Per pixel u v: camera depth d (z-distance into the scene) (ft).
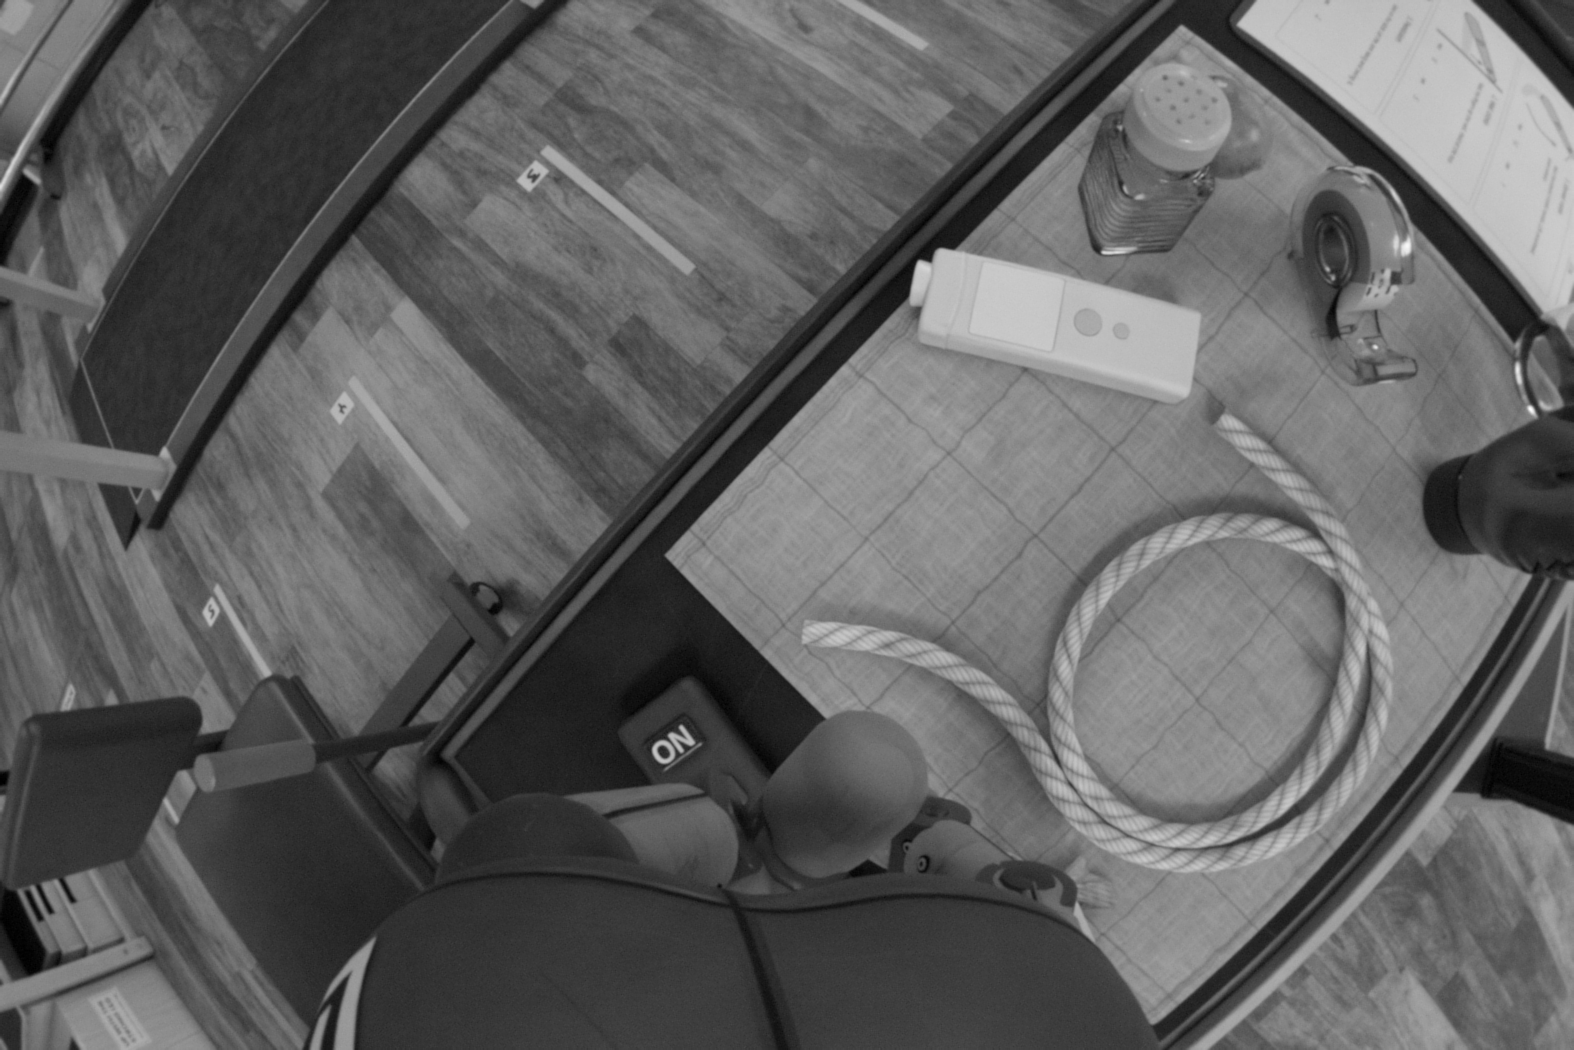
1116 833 0.956
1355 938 3.374
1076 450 1.026
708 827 0.292
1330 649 0.935
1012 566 1.035
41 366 5.960
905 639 1.029
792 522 1.097
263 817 2.619
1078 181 1.041
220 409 5.048
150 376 5.205
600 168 4.540
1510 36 0.848
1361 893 0.873
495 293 4.629
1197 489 0.989
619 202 4.495
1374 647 0.894
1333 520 0.889
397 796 4.589
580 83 4.622
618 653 1.141
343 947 2.517
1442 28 0.887
